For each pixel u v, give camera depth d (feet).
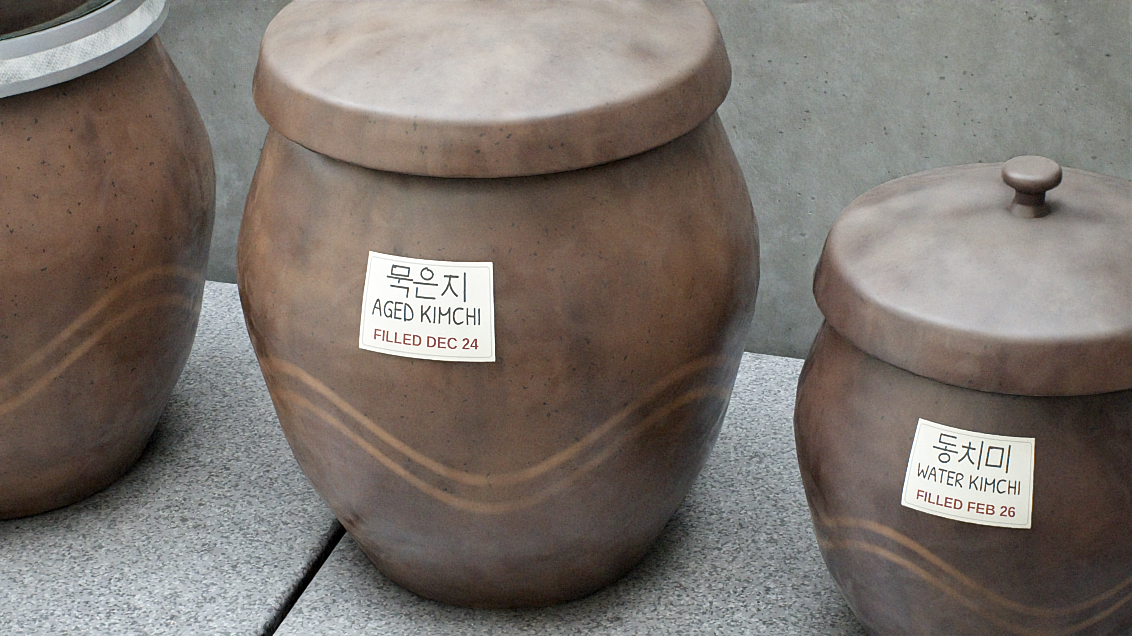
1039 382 5.278
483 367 5.661
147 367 6.599
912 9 7.054
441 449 5.813
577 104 5.530
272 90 5.783
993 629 5.615
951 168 5.985
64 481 6.700
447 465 5.845
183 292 6.616
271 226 5.908
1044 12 6.936
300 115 5.679
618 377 5.750
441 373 5.679
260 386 7.420
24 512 6.747
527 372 5.671
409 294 5.645
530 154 5.506
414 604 6.370
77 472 6.699
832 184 7.396
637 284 5.712
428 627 6.277
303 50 5.798
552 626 6.270
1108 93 6.990
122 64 6.337
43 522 6.761
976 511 5.421
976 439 5.397
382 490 5.986
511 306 5.626
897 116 7.226
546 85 5.563
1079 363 5.268
